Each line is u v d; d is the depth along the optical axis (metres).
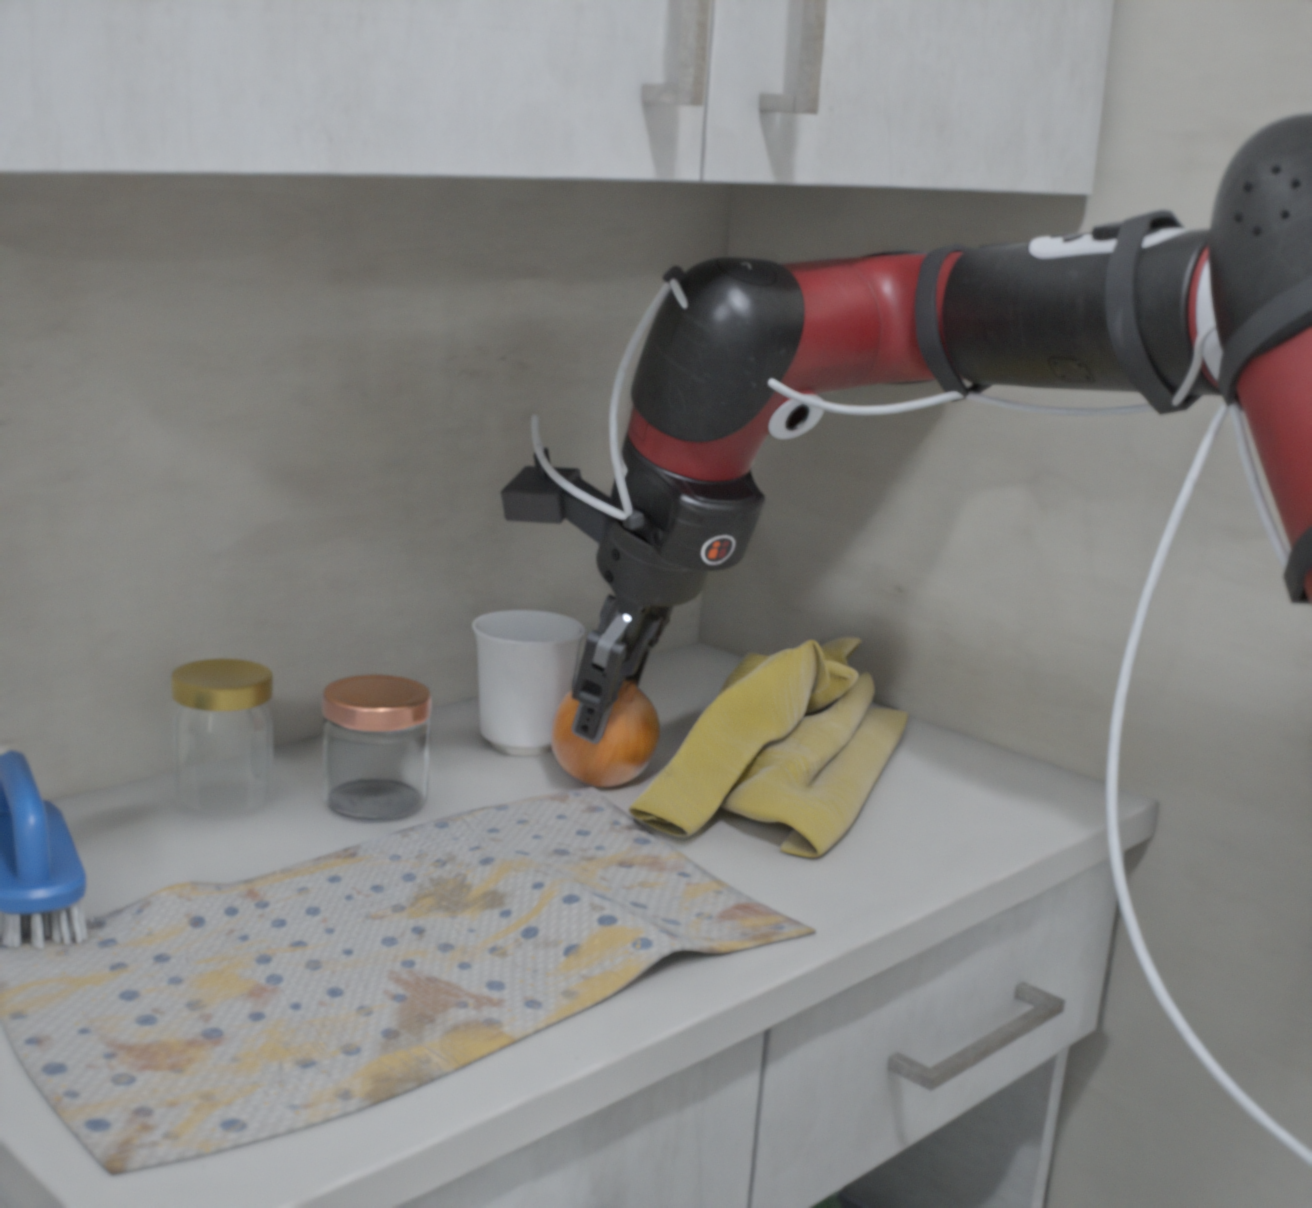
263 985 0.932
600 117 0.879
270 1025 0.892
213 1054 0.860
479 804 1.198
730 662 1.543
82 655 1.148
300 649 1.278
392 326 1.267
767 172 0.979
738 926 1.035
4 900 0.930
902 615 1.431
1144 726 1.286
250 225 1.161
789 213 1.449
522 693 1.265
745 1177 1.030
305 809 1.170
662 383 1.047
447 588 1.367
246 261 1.166
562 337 1.390
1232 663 1.227
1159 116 1.201
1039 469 1.317
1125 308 0.945
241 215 1.154
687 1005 0.946
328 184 1.197
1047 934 1.234
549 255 1.359
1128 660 0.749
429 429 1.315
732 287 1.020
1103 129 1.233
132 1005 0.899
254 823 1.142
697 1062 0.942
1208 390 0.945
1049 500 1.315
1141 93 1.207
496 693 1.272
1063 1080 1.386
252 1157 0.781
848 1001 1.063
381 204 1.233
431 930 1.007
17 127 0.664
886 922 1.060
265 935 0.986
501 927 1.013
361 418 1.267
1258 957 1.246
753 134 0.963
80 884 0.952
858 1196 1.519
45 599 1.119
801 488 1.486
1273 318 0.698
